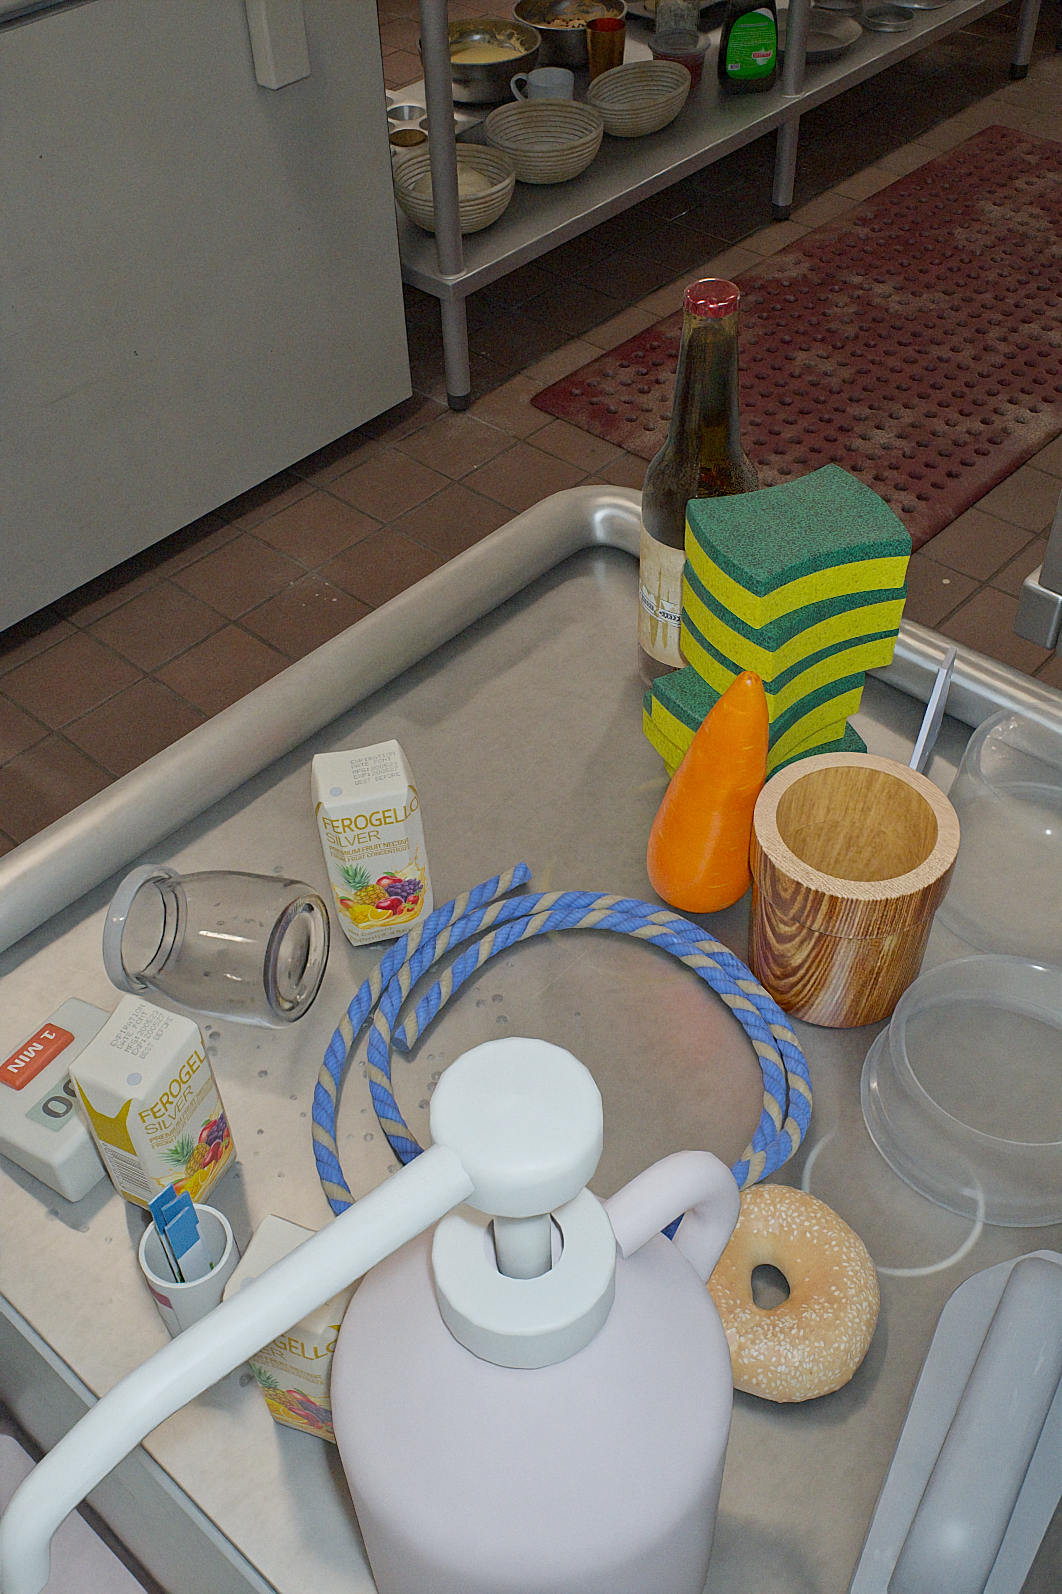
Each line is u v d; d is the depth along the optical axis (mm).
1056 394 2670
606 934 758
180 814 799
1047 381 2701
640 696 879
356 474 2579
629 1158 670
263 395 2406
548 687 886
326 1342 516
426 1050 712
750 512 723
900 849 717
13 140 1903
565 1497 424
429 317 2942
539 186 2754
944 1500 487
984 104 3572
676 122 2932
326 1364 527
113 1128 596
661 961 745
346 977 743
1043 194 3209
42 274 2019
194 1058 601
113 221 2062
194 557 2430
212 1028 724
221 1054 714
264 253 2277
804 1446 582
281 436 2476
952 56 3777
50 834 767
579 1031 718
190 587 2376
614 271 3051
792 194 3153
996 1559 518
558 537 944
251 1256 532
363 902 727
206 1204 660
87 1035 695
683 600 759
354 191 2350
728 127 2910
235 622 2316
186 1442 589
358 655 862
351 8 2188
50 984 745
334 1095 687
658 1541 439
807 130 3494
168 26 1988
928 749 827
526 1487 423
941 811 678
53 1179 652
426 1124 685
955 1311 580
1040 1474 537
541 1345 408
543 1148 361
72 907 779
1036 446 2573
